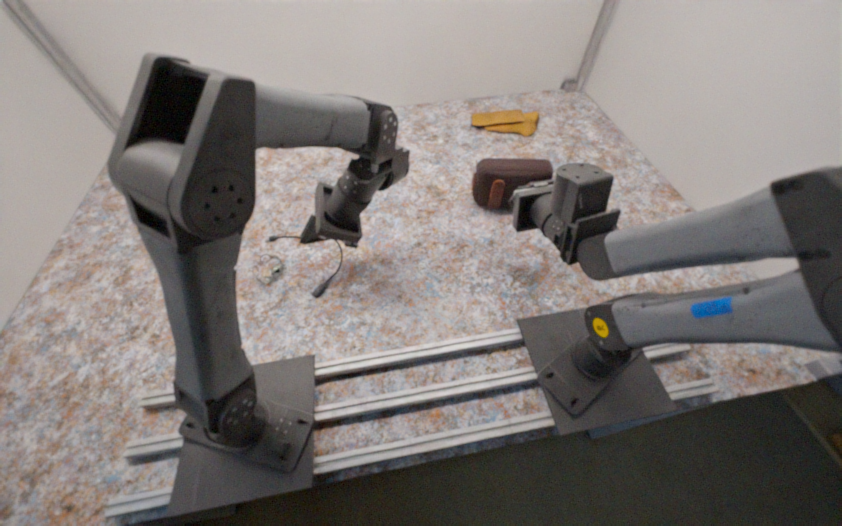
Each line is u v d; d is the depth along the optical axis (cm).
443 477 118.4
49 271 66.9
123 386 53.2
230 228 26.1
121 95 86.6
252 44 82.5
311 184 81.4
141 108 23.7
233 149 23.7
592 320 44.5
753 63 59.1
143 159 23.2
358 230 53.0
